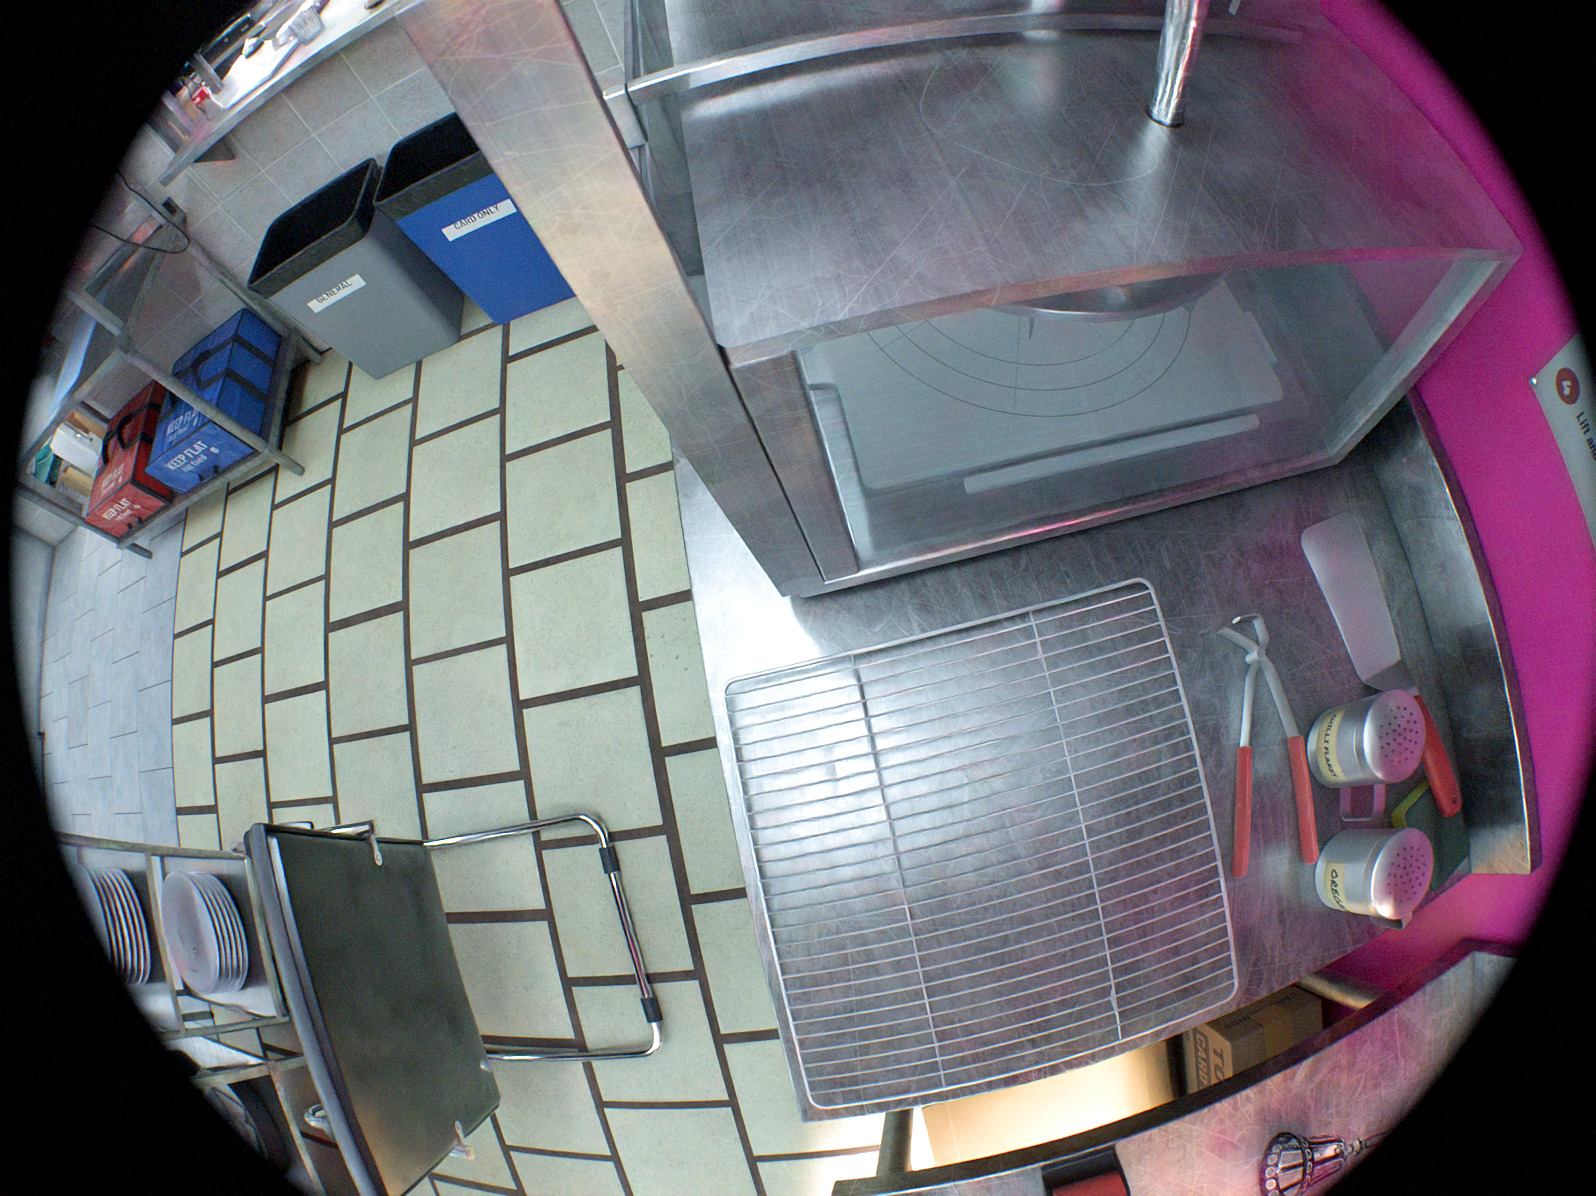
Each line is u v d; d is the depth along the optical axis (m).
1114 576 0.571
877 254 0.274
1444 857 0.409
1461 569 0.439
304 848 0.654
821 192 0.289
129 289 1.151
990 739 0.549
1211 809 0.501
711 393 0.296
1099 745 0.534
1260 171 0.266
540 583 1.654
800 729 0.573
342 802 1.563
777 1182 1.154
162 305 1.511
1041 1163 0.426
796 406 0.319
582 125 0.158
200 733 1.708
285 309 1.508
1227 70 0.294
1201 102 0.285
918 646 0.579
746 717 0.582
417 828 1.515
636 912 1.395
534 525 1.704
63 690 1.950
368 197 1.403
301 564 1.809
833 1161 1.160
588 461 1.733
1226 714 0.522
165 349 1.684
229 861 1.393
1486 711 0.413
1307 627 0.529
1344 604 0.526
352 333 1.720
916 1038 0.483
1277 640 0.531
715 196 0.298
